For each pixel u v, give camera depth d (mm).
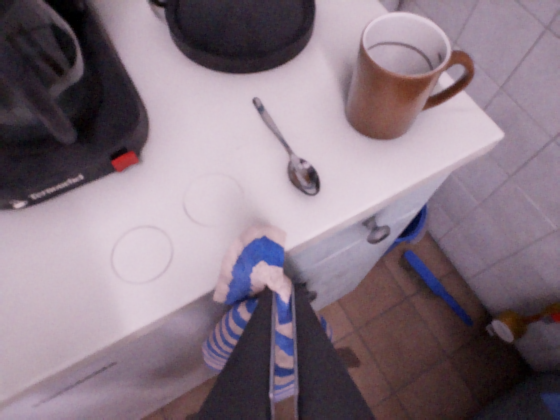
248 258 211
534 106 765
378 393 1109
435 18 886
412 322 1196
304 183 381
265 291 194
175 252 349
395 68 406
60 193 362
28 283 334
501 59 784
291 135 408
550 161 787
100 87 377
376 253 781
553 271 908
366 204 376
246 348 161
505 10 731
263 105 421
